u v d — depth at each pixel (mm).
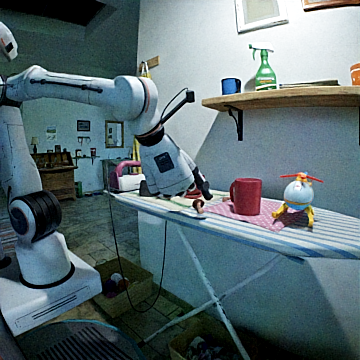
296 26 604
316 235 391
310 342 679
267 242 404
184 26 980
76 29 2888
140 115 379
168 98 1135
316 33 559
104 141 4921
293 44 633
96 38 3007
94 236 2405
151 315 1186
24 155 442
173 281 1297
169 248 1282
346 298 584
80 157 4276
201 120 1000
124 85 337
